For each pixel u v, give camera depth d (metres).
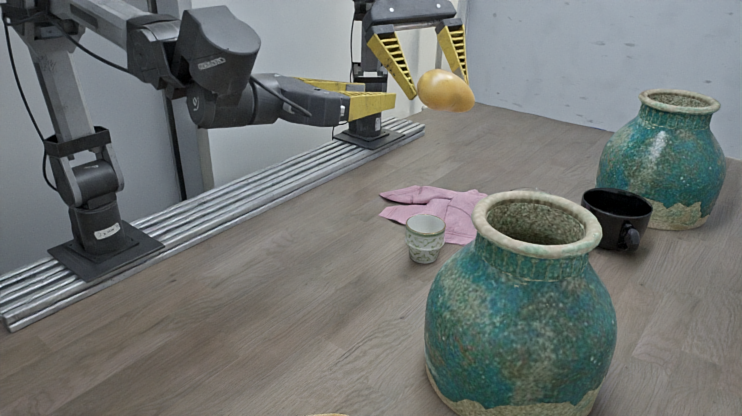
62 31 0.659
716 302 0.856
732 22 1.291
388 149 1.397
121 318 0.807
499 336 0.579
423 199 1.120
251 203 1.075
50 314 0.814
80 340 0.764
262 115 0.589
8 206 1.179
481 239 0.614
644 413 0.659
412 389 0.690
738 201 1.171
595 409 0.664
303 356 0.741
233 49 0.501
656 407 0.668
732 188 1.229
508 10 1.625
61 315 0.812
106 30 0.612
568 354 0.571
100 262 0.870
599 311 0.595
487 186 1.225
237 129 1.444
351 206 1.133
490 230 0.585
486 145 1.452
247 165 1.510
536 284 0.577
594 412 0.660
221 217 1.023
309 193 1.185
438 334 0.638
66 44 0.770
